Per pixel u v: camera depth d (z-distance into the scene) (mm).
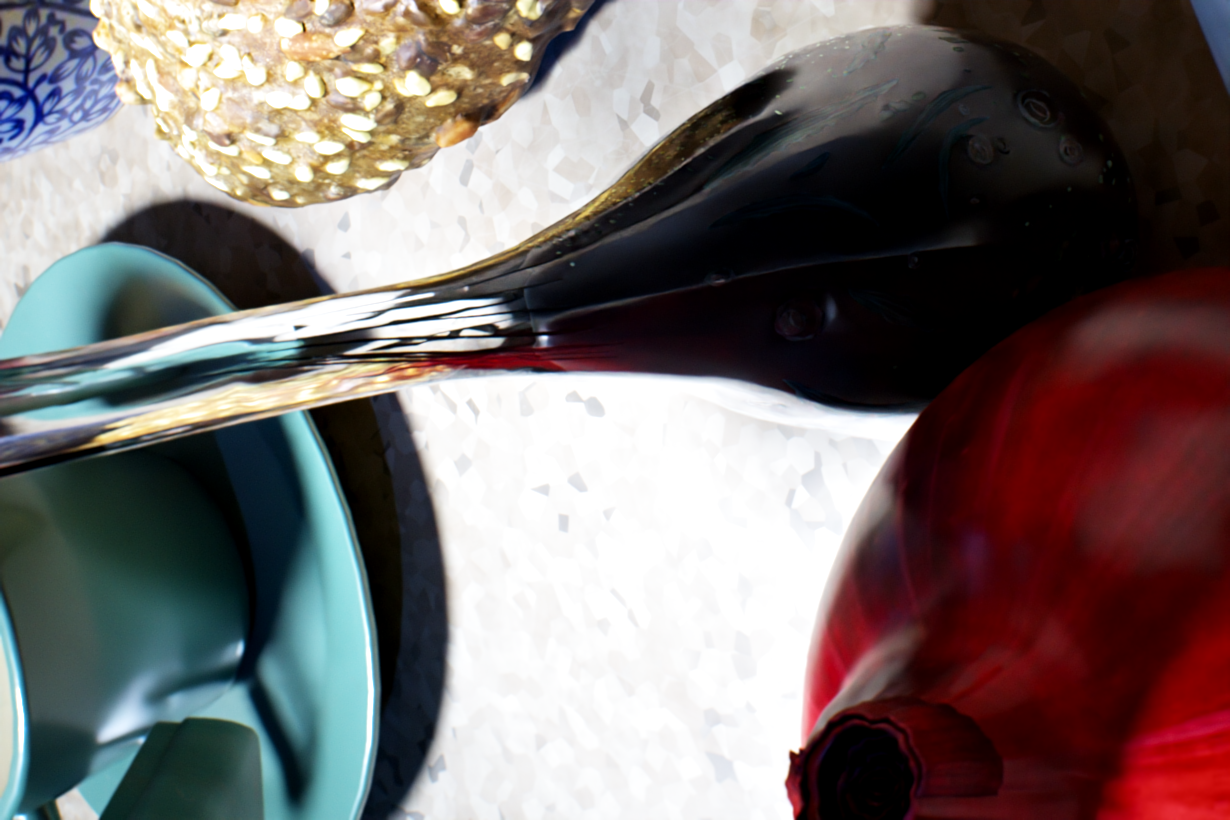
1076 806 132
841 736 131
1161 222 206
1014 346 165
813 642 168
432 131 257
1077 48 211
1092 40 210
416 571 284
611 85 255
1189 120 203
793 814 138
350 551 272
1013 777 130
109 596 271
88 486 282
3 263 356
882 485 166
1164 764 132
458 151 274
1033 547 144
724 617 246
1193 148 203
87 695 264
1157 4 205
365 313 143
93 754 269
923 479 159
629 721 258
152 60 264
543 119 263
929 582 150
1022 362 161
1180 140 204
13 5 289
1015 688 135
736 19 241
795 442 238
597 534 260
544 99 263
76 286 318
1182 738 132
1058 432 150
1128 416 147
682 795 252
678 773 252
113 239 331
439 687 282
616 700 259
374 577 290
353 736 277
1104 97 209
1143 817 132
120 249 306
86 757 268
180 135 270
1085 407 150
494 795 276
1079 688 136
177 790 180
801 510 238
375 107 251
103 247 309
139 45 266
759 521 242
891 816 129
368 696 271
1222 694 132
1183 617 135
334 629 284
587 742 263
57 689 258
